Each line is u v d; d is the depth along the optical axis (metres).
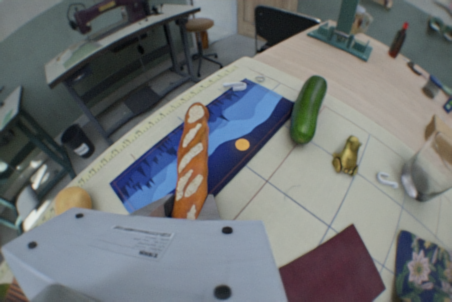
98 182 0.244
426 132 0.305
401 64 0.509
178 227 0.095
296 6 1.676
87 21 0.809
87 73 0.875
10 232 0.904
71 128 1.207
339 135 0.279
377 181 0.230
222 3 2.384
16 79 0.787
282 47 0.494
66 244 0.065
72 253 0.060
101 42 0.906
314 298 0.154
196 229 0.094
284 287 0.165
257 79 0.363
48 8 0.693
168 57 1.923
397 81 0.426
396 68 0.479
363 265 0.167
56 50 0.963
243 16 2.211
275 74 0.374
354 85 0.393
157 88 1.783
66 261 0.054
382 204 0.210
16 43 0.640
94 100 1.526
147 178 0.243
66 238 0.070
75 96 0.976
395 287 0.143
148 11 1.074
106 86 1.359
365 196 0.219
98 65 1.358
